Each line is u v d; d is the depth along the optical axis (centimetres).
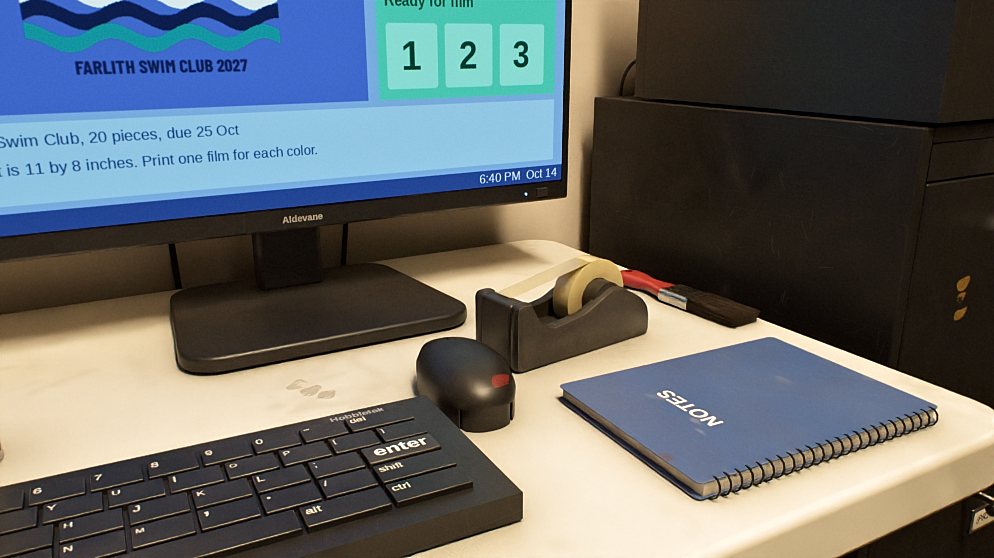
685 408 52.4
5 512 39.4
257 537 37.1
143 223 64.3
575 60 102.1
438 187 76.7
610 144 99.1
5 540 36.9
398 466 43.2
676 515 42.6
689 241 89.0
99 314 74.6
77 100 59.8
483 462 44.4
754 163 79.1
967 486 50.9
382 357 64.1
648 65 91.5
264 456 44.4
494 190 80.0
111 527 37.9
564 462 48.0
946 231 68.4
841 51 69.3
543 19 77.7
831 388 55.3
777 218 77.6
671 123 88.8
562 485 45.5
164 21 61.3
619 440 50.2
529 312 59.6
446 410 52.3
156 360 63.7
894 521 47.5
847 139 69.5
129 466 43.4
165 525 38.1
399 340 67.8
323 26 67.4
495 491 41.6
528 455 48.8
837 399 53.6
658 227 93.3
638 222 96.4
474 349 55.7
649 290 79.2
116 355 64.7
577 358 63.8
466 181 78.0
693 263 89.0
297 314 69.6
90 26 59.0
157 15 61.0
